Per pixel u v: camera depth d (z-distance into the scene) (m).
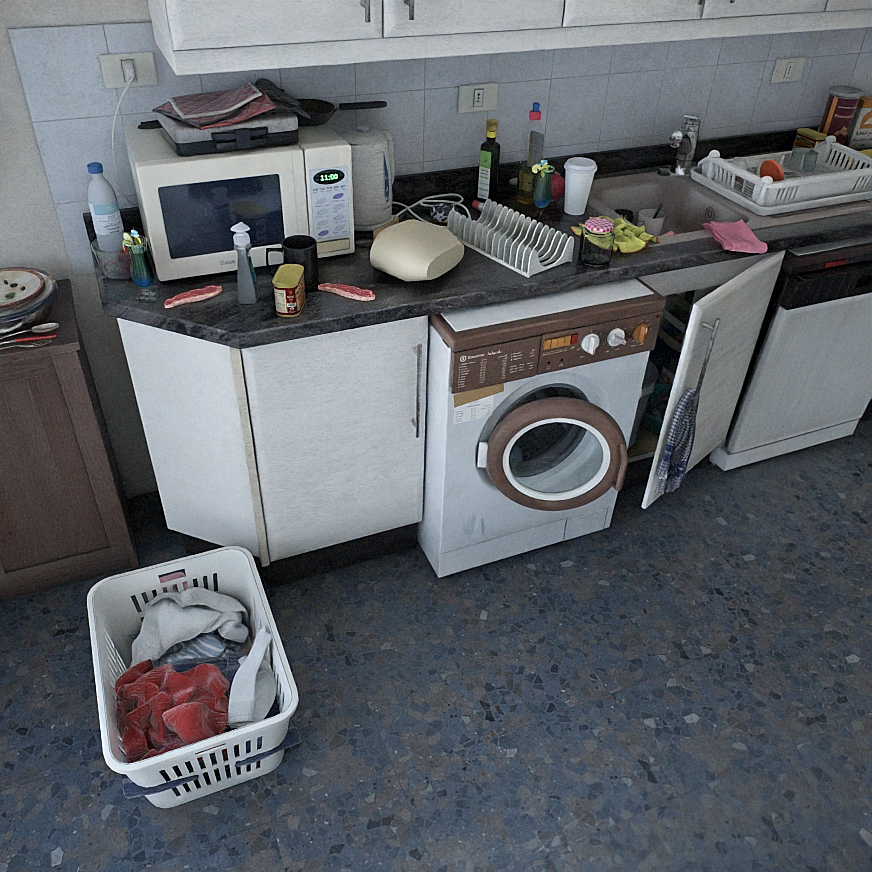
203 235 1.884
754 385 2.558
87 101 1.923
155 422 2.066
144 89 1.956
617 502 2.690
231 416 1.949
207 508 2.197
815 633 2.276
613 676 2.142
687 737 2.005
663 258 2.106
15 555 2.186
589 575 2.426
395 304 1.867
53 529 2.185
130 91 1.947
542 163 2.211
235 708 1.848
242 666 1.933
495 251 2.068
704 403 2.376
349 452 2.095
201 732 1.765
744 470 2.842
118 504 2.211
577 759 1.950
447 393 1.967
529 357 1.979
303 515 2.161
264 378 1.861
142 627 2.040
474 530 2.309
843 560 2.506
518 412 2.029
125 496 2.575
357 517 2.246
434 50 1.846
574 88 2.405
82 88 1.903
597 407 2.023
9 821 1.793
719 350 2.261
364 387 1.990
